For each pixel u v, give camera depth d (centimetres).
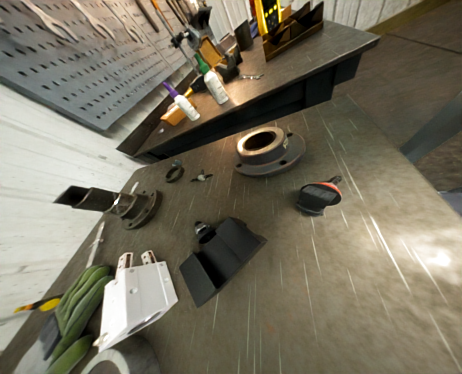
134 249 22.2
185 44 94.8
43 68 34.4
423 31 120.7
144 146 50.3
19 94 33.7
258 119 35.5
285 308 9.3
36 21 34.6
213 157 26.5
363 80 123.5
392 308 7.2
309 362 7.6
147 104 65.8
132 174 49.9
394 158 11.1
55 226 35.2
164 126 53.1
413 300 7.1
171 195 26.3
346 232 10.0
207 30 134.6
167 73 74.0
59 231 35.7
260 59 37.2
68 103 37.4
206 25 134.5
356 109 15.8
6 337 27.5
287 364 7.9
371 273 8.3
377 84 112.8
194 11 101.3
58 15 38.5
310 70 19.5
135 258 20.8
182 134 35.7
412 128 80.7
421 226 8.3
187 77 90.3
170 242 18.9
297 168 15.3
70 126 40.5
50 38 36.4
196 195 22.1
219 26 154.5
